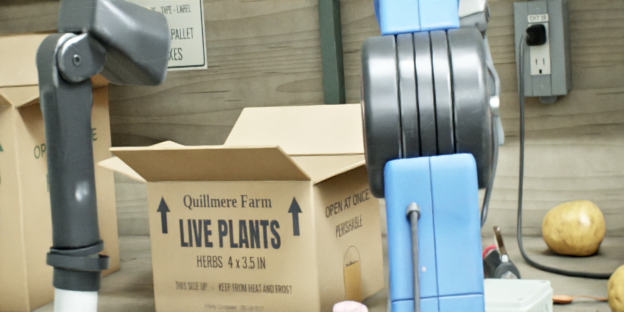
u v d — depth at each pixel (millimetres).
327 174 2394
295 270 2199
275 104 2829
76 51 1401
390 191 1362
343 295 2248
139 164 2262
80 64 1404
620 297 1963
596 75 2545
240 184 2232
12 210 2442
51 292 2505
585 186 2571
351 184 2276
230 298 2260
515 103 2614
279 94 2823
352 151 2370
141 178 2332
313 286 2186
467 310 1345
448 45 1390
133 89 2970
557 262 2417
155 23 1430
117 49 1407
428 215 1356
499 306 1949
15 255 2448
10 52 2847
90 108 1422
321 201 2195
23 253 2441
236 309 2257
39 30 3060
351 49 2747
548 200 2604
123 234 3013
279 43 2813
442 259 1351
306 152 2412
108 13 1404
